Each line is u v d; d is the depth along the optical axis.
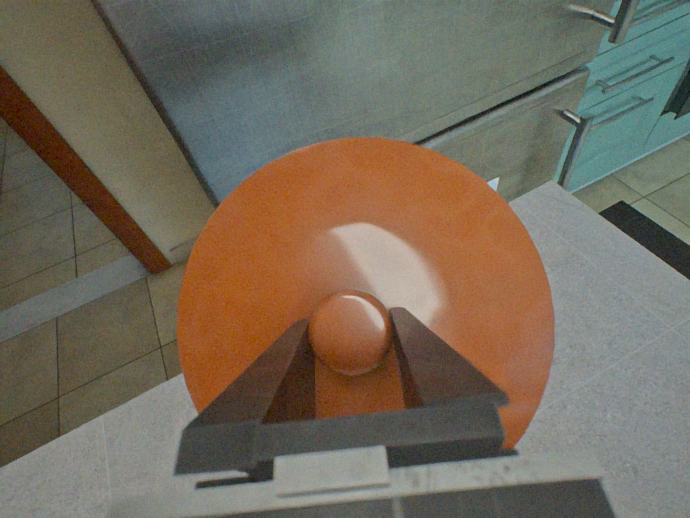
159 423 0.301
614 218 0.348
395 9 0.491
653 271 0.311
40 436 1.206
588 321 0.295
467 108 0.656
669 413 0.253
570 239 0.339
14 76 0.947
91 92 1.034
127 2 0.376
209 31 0.420
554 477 0.079
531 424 0.261
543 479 0.079
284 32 0.453
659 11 0.829
